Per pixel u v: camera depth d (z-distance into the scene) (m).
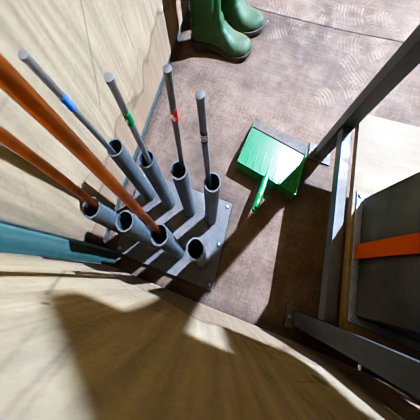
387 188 0.475
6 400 0.094
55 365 0.124
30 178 0.391
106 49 0.504
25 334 0.143
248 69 0.900
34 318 0.167
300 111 0.849
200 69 0.899
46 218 0.444
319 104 0.857
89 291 0.292
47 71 0.379
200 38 0.874
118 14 0.520
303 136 0.821
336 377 0.381
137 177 0.581
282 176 0.776
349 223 0.542
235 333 0.400
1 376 0.105
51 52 0.379
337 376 0.393
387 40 0.932
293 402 0.201
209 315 0.483
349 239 0.529
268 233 0.728
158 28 0.722
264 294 0.679
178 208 0.736
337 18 0.966
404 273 0.389
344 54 0.918
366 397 0.339
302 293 0.680
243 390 0.182
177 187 0.495
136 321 0.247
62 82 0.411
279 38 0.941
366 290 0.465
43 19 0.357
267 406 0.173
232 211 0.747
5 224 0.325
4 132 0.236
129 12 0.558
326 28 0.953
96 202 0.432
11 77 0.123
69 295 0.246
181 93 0.869
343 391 0.313
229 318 0.557
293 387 0.240
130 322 0.236
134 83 0.652
